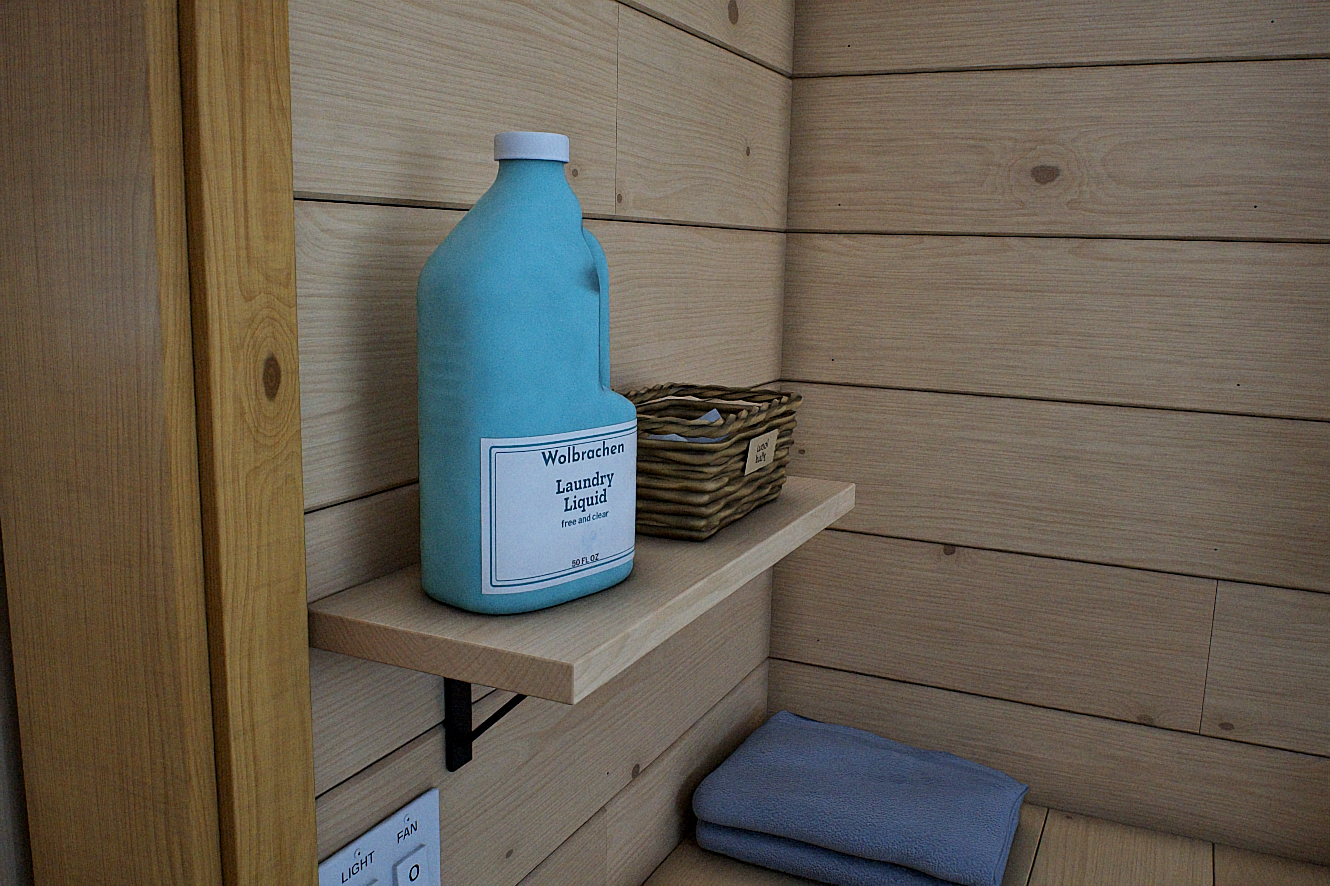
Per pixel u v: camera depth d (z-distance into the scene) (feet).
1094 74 3.553
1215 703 3.678
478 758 2.537
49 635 1.850
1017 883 3.475
